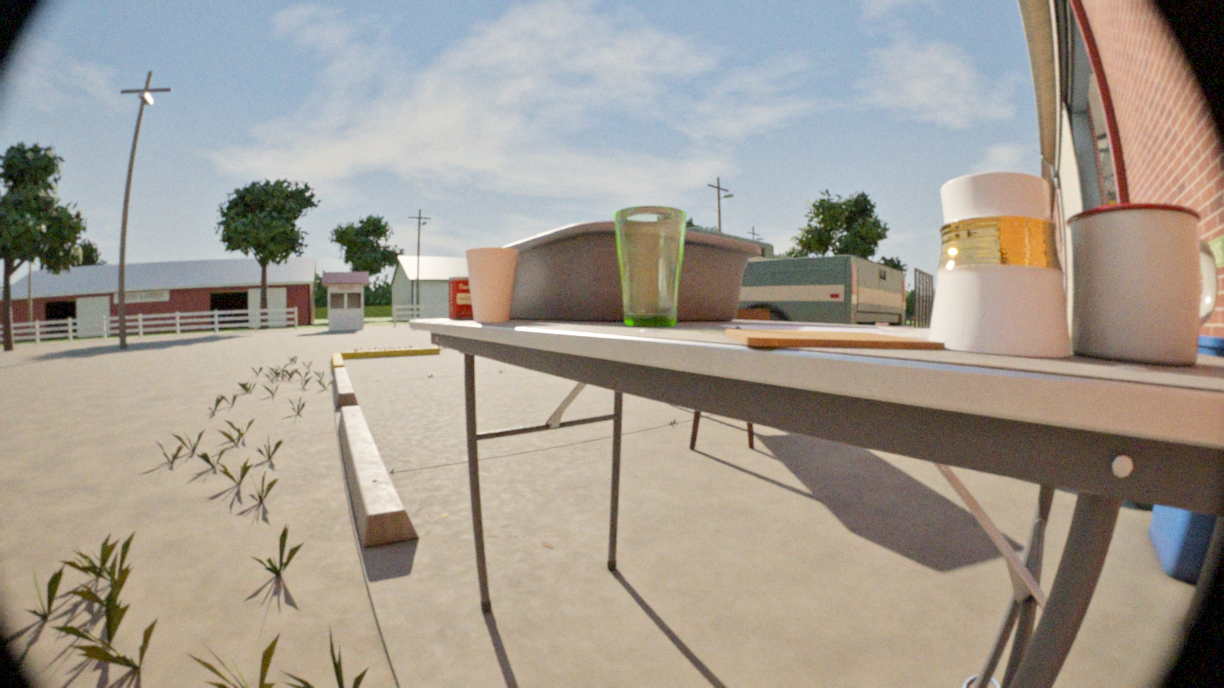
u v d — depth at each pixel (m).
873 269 4.135
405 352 7.298
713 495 1.727
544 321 0.689
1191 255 0.085
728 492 1.750
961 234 0.177
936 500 1.423
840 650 0.754
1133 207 0.104
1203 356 0.136
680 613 0.976
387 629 0.851
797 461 2.076
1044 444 0.121
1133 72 1.084
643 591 1.083
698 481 1.890
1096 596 0.596
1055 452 0.117
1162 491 0.074
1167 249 0.093
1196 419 0.053
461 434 2.621
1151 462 0.080
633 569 1.198
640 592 1.079
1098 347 0.132
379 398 3.622
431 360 6.655
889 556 1.104
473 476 0.926
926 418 0.170
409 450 2.256
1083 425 0.088
